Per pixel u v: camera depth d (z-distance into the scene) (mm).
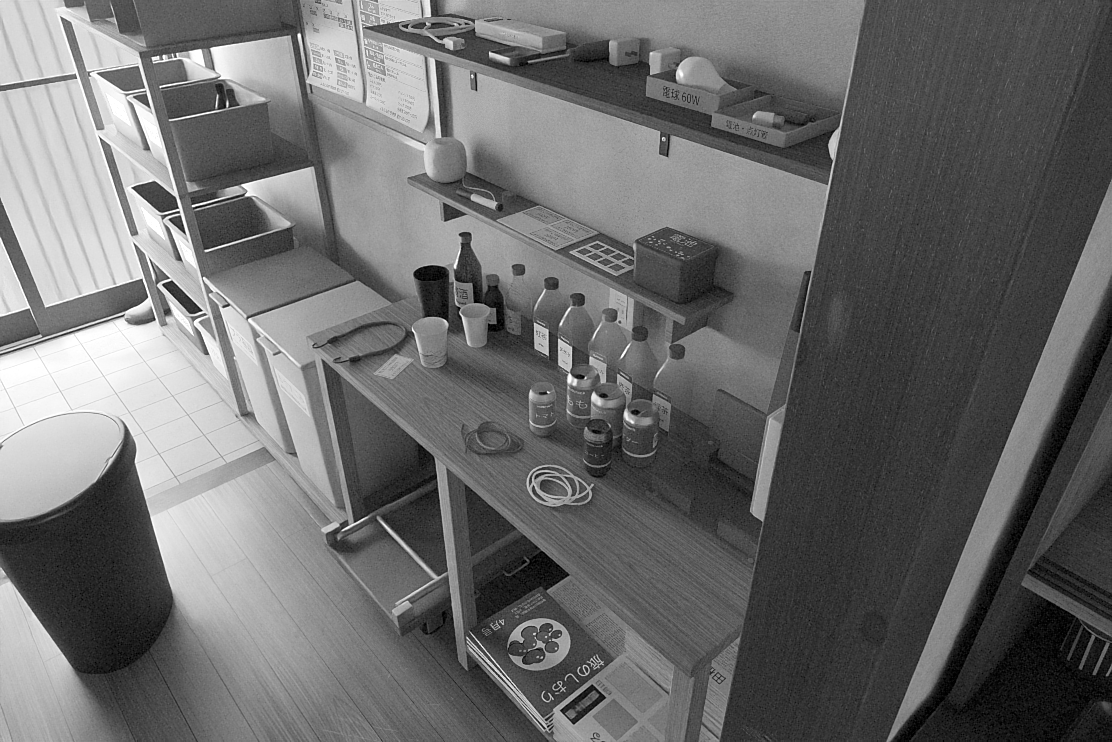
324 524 2367
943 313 530
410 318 1970
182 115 2564
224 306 2291
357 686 1921
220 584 2181
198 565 2237
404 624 1898
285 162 2509
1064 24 419
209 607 2117
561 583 2026
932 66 477
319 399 2122
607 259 1534
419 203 2171
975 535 783
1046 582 843
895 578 647
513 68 1351
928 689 1000
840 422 630
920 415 573
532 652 1815
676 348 1470
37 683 1930
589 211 1647
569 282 1790
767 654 812
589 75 1312
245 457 2618
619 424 1519
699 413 1622
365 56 2068
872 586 669
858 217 551
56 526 1646
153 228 2887
